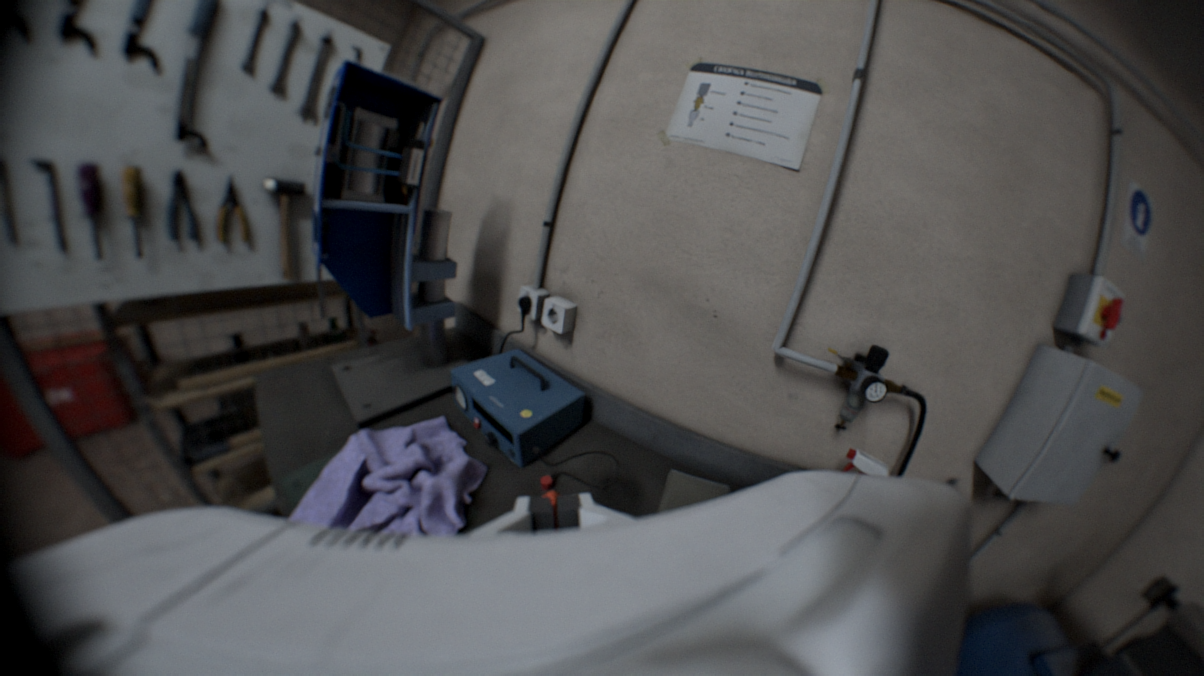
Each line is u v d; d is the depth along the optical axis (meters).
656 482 0.492
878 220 0.432
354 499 0.159
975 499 0.434
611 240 0.556
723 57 0.445
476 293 0.699
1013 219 0.356
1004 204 0.358
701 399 0.559
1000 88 0.313
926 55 0.346
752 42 0.427
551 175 0.573
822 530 0.052
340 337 0.522
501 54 0.572
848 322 0.470
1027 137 0.316
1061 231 0.322
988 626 0.287
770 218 0.478
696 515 0.063
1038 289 0.356
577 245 0.578
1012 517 0.387
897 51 0.361
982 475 0.426
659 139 0.502
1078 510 0.332
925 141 0.385
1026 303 0.368
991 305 0.392
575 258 0.583
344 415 0.255
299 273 0.303
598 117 0.525
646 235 0.536
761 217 0.481
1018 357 0.384
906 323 0.443
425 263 0.408
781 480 0.086
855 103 0.364
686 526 0.057
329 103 0.147
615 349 0.590
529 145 0.579
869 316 0.459
